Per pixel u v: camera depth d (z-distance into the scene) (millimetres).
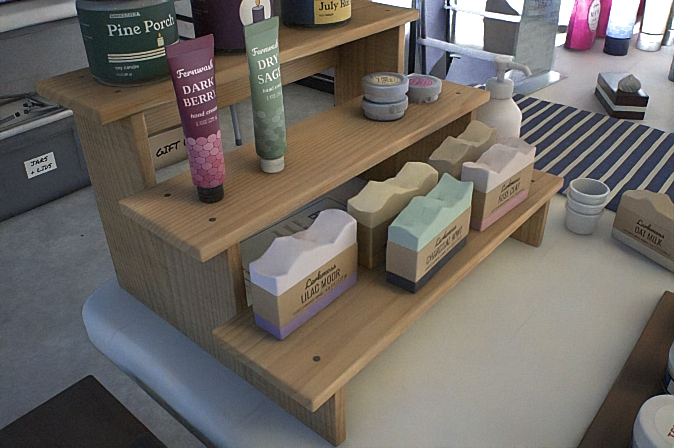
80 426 451
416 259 448
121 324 551
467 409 462
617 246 649
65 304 1715
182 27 3051
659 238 610
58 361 1519
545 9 1056
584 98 1042
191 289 485
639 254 636
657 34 1278
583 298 575
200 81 400
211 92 409
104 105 417
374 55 688
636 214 628
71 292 1762
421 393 477
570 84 1105
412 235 440
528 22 1033
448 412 460
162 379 497
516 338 529
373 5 680
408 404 467
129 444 374
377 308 454
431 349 519
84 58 2707
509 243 658
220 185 444
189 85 395
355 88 730
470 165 525
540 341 525
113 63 437
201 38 393
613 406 451
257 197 452
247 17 500
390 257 465
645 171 793
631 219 635
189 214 432
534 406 463
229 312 456
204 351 520
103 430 448
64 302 1722
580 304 567
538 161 822
